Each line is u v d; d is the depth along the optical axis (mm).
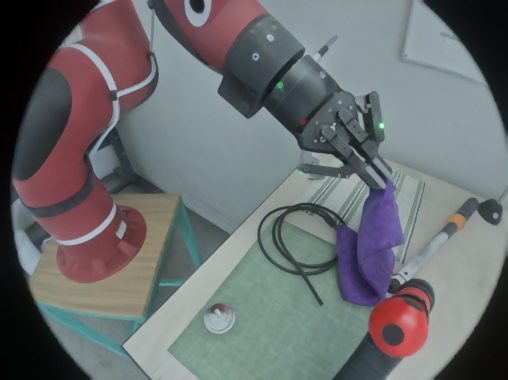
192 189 1243
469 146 395
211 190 1120
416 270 283
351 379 150
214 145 890
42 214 284
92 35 276
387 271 267
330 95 216
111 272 400
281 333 240
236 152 836
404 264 305
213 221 1301
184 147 1035
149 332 236
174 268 1103
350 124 234
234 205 1072
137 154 1443
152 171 1449
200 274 293
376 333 137
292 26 468
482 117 350
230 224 1216
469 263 300
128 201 557
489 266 292
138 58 321
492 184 398
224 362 217
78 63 226
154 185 1575
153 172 1448
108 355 783
